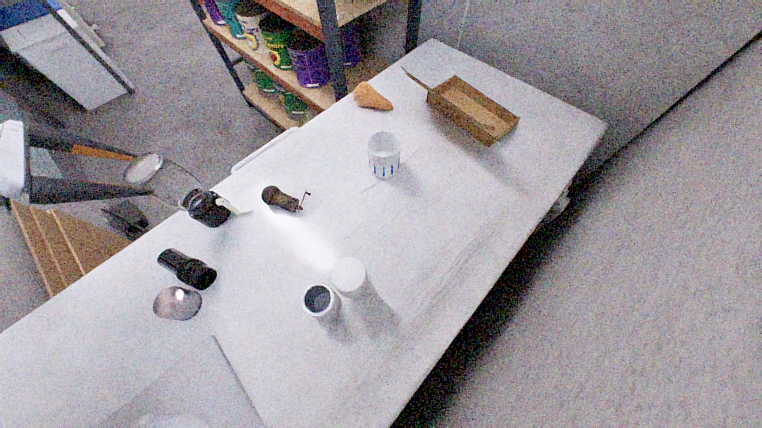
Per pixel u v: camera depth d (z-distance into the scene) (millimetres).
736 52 601
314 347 491
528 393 352
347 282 420
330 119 771
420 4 985
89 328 513
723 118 432
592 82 785
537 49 829
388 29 1187
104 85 2041
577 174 1008
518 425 322
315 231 603
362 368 474
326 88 1214
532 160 688
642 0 614
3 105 1548
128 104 2096
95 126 1986
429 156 700
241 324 512
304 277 554
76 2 2893
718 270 238
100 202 1611
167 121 1999
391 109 770
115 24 2665
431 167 683
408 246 582
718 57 591
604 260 434
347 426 436
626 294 324
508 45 880
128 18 2716
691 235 300
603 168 906
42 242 926
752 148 317
